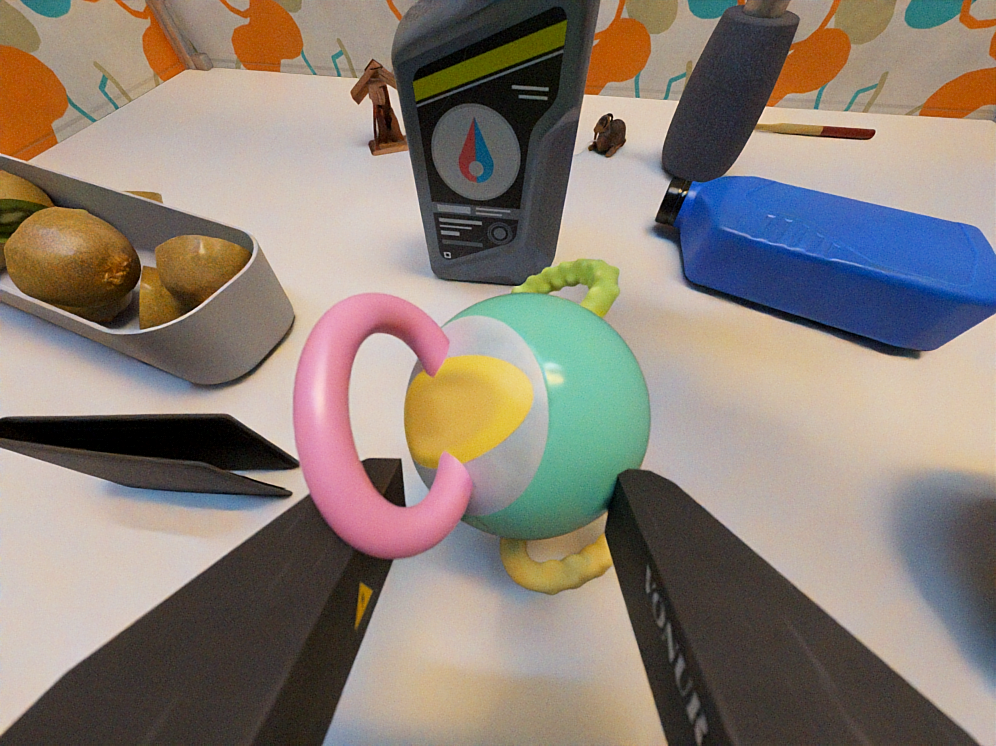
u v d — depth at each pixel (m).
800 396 0.253
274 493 0.199
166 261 0.213
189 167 0.411
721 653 0.057
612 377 0.099
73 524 0.201
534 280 0.177
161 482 0.186
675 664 0.063
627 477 0.099
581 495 0.097
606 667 0.169
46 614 0.178
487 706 0.161
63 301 0.207
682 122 0.367
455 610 0.181
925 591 0.188
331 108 0.503
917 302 0.240
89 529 0.200
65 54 0.435
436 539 0.084
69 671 0.054
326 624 0.064
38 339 0.272
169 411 0.240
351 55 0.542
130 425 0.163
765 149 0.452
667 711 0.066
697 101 0.347
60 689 0.052
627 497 0.091
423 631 0.176
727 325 0.288
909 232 0.264
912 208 0.383
